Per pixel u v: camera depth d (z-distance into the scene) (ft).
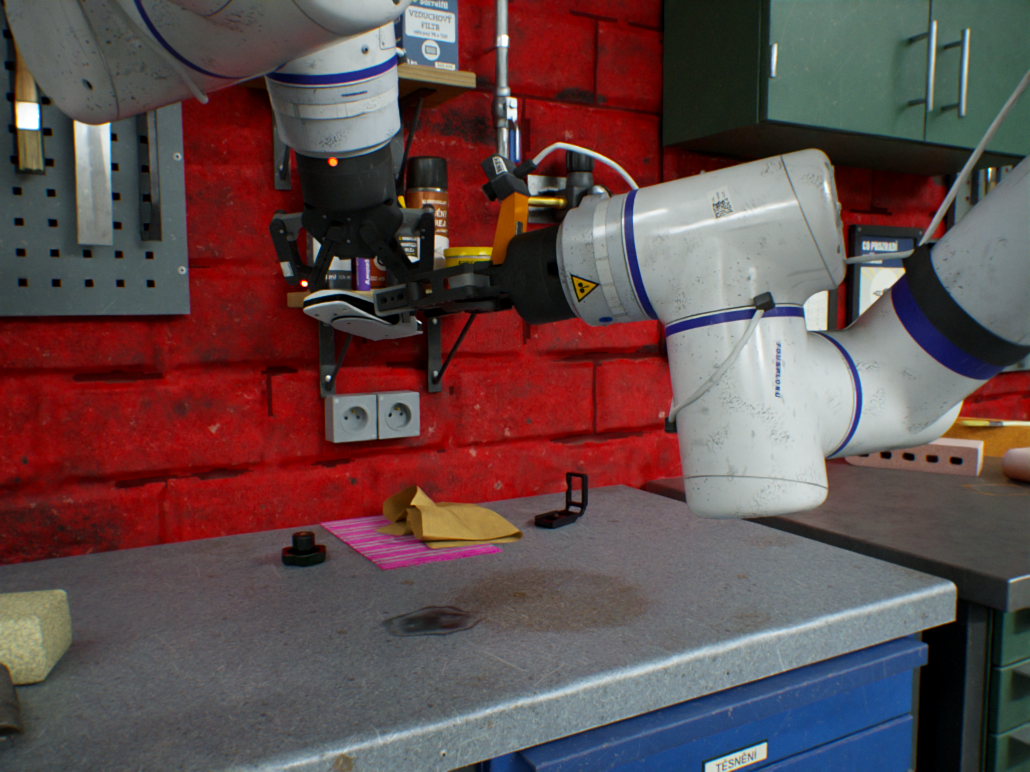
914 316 2.030
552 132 4.950
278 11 1.355
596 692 2.579
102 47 1.555
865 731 3.317
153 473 4.076
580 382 5.206
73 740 2.209
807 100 4.717
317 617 3.078
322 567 3.667
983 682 3.745
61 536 3.876
